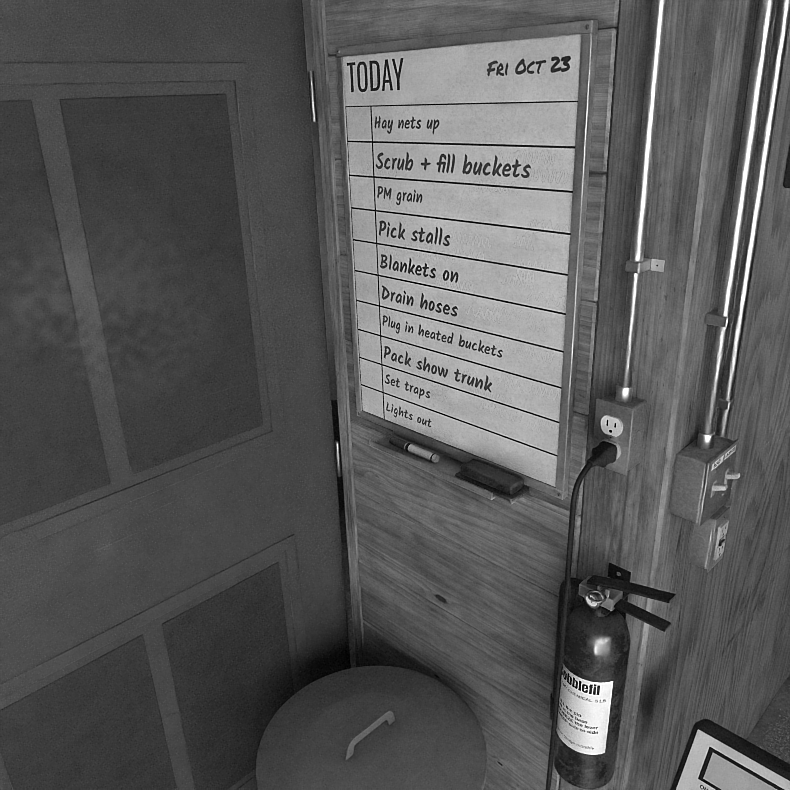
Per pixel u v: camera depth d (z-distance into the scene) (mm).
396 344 1391
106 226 1160
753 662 1887
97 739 1396
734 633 1664
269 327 1439
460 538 1444
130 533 1337
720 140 905
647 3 885
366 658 1851
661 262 970
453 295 1247
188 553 1442
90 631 1328
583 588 1144
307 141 1394
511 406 1225
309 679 1797
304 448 1592
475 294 1210
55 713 1317
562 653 1124
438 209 1214
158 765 1522
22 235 1075
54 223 1103
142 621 1401
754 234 1044
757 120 896
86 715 1365
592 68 952
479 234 1167
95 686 1363
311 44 3143
